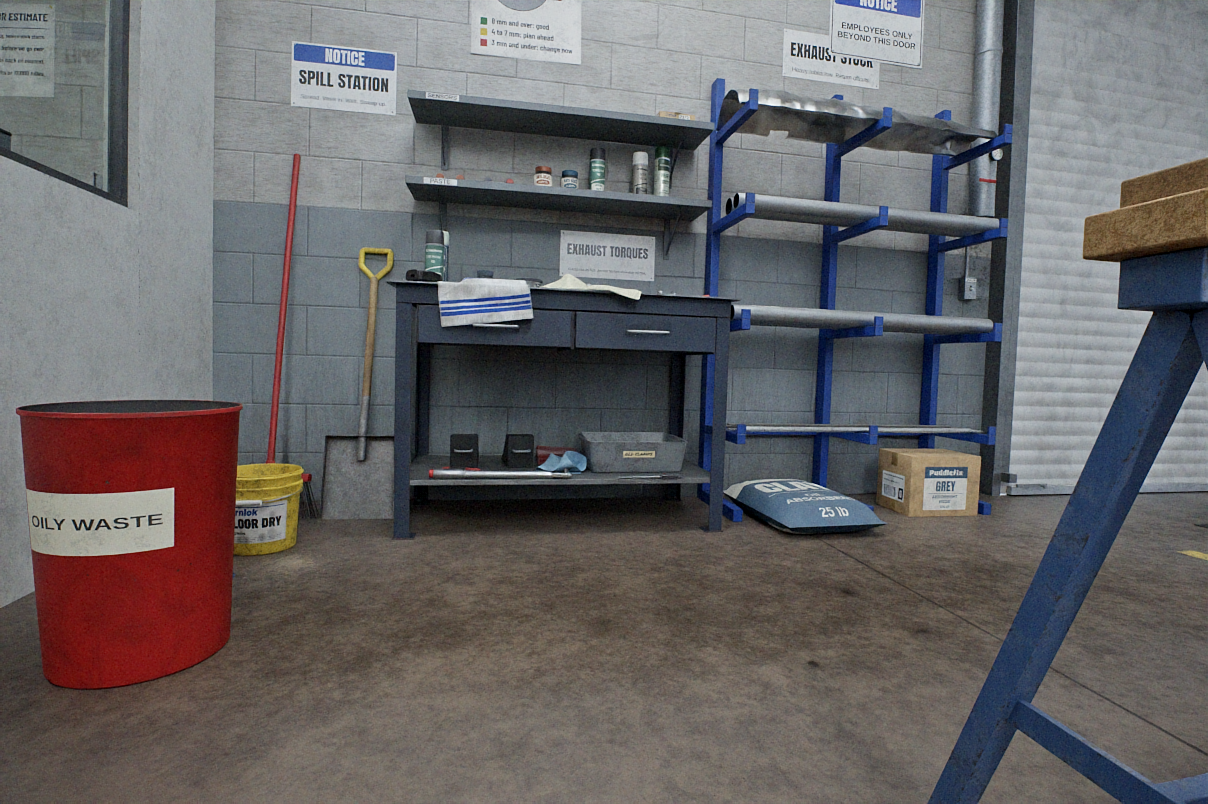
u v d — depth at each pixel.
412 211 2.475
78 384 1.598
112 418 1.002
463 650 1.237
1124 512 0.509
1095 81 3.023
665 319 2.098
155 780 0.822
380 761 0.883
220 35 2.300
